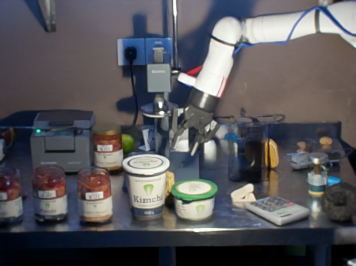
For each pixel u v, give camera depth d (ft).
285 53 9.359
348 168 8.646
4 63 9.426
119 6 9.227
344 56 9.362
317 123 9.459
